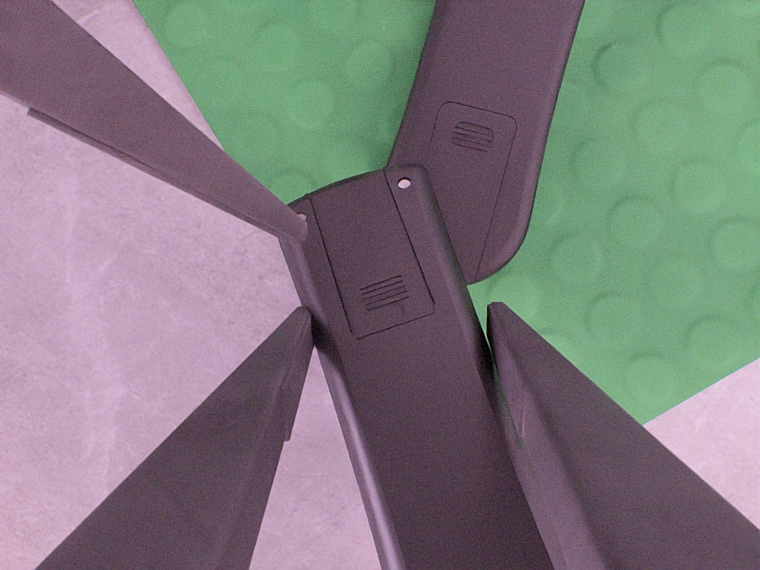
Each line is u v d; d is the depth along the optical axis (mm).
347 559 243
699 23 230
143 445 249
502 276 235
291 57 240
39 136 252
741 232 229
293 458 245
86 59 91
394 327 164
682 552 81
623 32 232
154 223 249
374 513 148
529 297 234
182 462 105
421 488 147
